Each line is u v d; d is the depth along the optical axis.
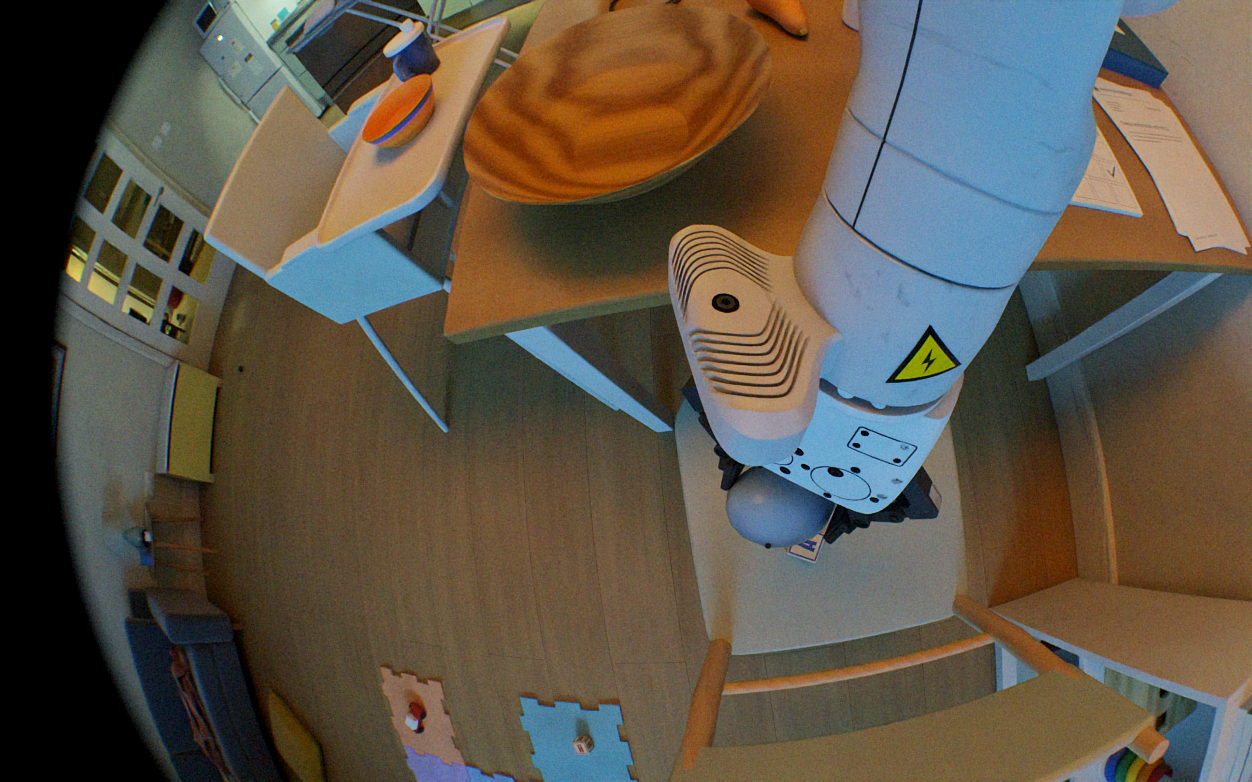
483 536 0.990
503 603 0.946
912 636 0.926
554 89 0.353
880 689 0.893
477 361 1.111
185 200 0.715
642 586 0.965
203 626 0.510
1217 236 0.358
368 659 0.868
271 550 0.934
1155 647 0.432
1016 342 1.105
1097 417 0.891
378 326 1.153
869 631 0.530
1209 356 0.525
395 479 1.024
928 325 0.116
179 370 0.775
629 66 0.371
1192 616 0.451
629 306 0.350
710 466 0.589
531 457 1.043
